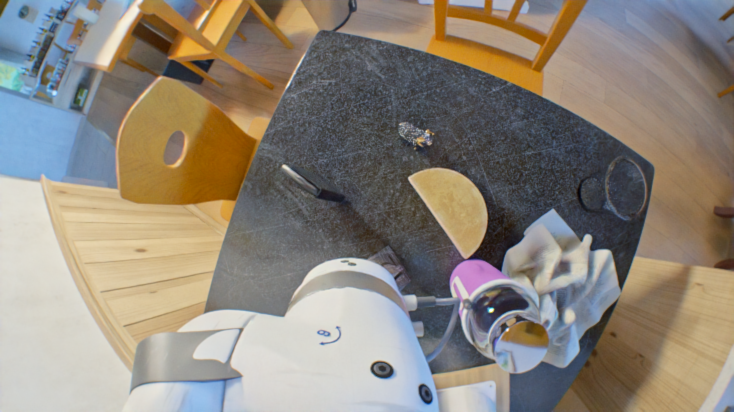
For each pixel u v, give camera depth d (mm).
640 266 559
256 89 1349
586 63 970
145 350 67
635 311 503
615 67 924
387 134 401
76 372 207
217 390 65
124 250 621
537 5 1036
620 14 897
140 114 436
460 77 382
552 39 490
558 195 339
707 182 720
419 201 385
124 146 425
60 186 616
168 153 1489
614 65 925
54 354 192
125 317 406
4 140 924
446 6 555
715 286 227
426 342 368
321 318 105
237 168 761
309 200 421
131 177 463
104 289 426
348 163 411
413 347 98
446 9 565
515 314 163
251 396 65
